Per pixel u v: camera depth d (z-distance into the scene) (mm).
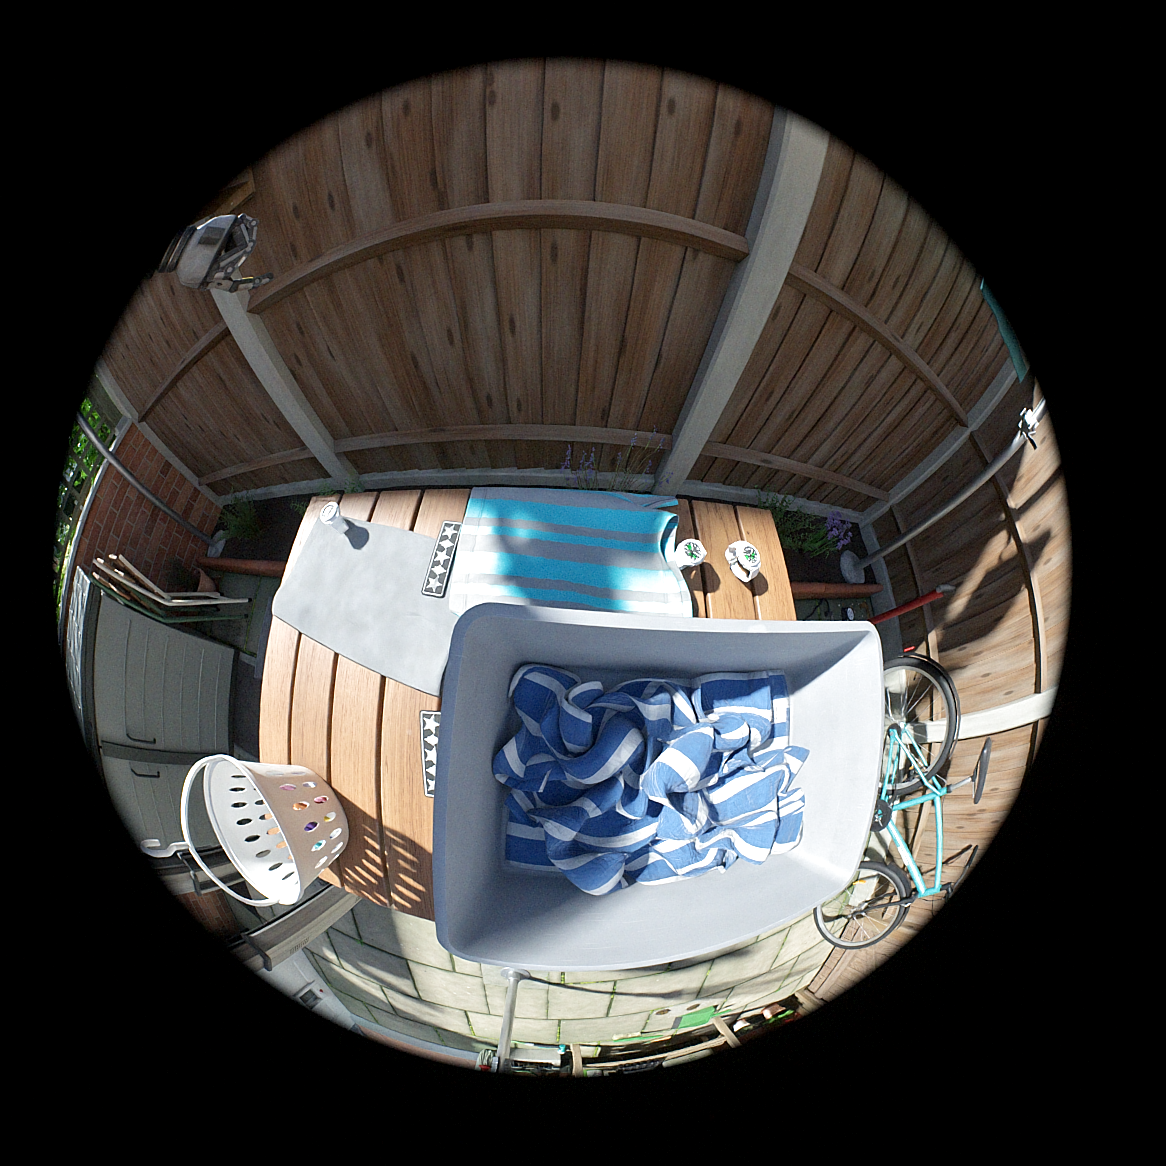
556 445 998
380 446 911
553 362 694
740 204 226
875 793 127
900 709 756
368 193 187
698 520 382
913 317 222
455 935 100
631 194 269
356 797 230
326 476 1083
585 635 210
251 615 975
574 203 295
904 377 414
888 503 954
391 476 1099
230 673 797
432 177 203
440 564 342
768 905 112
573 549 356
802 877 130
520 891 179
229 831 96
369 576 334
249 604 994
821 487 1031
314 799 201
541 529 364
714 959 409
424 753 261
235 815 120
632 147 157
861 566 1007
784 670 300
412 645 304
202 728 533
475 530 360
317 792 200
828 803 174
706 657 249
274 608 299
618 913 150
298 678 278
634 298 506
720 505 394
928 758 465
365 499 381
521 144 159
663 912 143
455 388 764
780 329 492
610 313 554
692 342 599
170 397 358
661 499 382
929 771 332
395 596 326
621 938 116
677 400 787
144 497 456
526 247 401
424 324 555
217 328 280
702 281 436
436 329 577
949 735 308
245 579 1042
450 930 99
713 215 273
